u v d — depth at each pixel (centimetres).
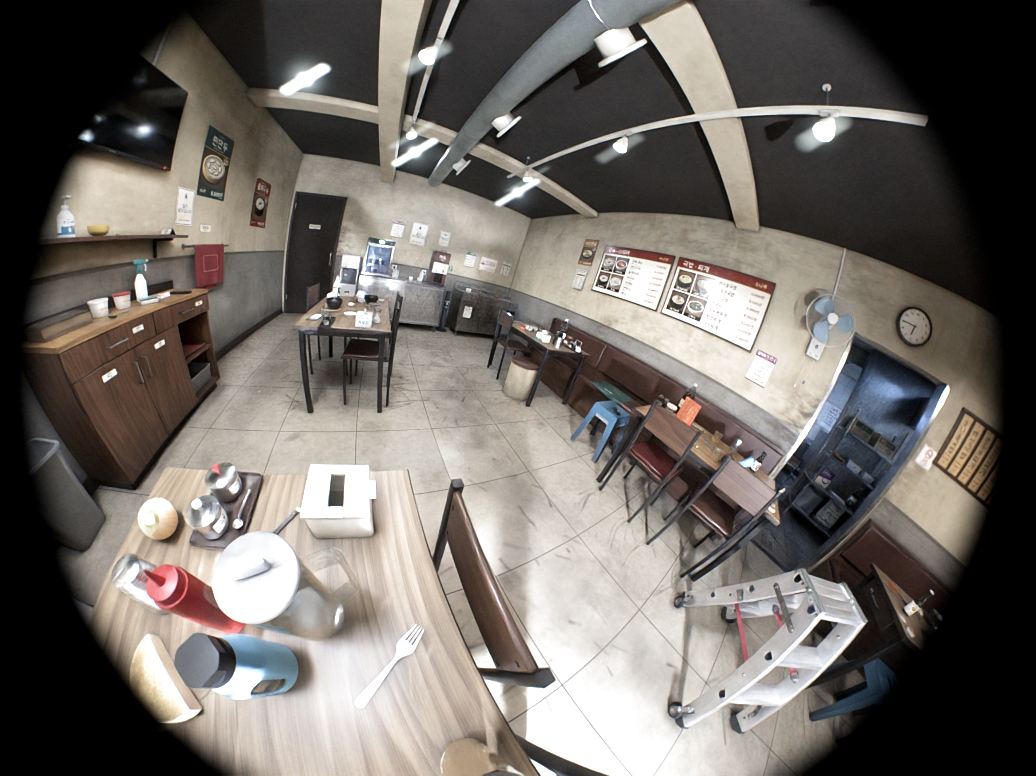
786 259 105.9
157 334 39.2
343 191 246.4
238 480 25.7
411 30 33.3
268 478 32.8
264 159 107.5
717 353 173.0
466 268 426.2
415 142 184.1
